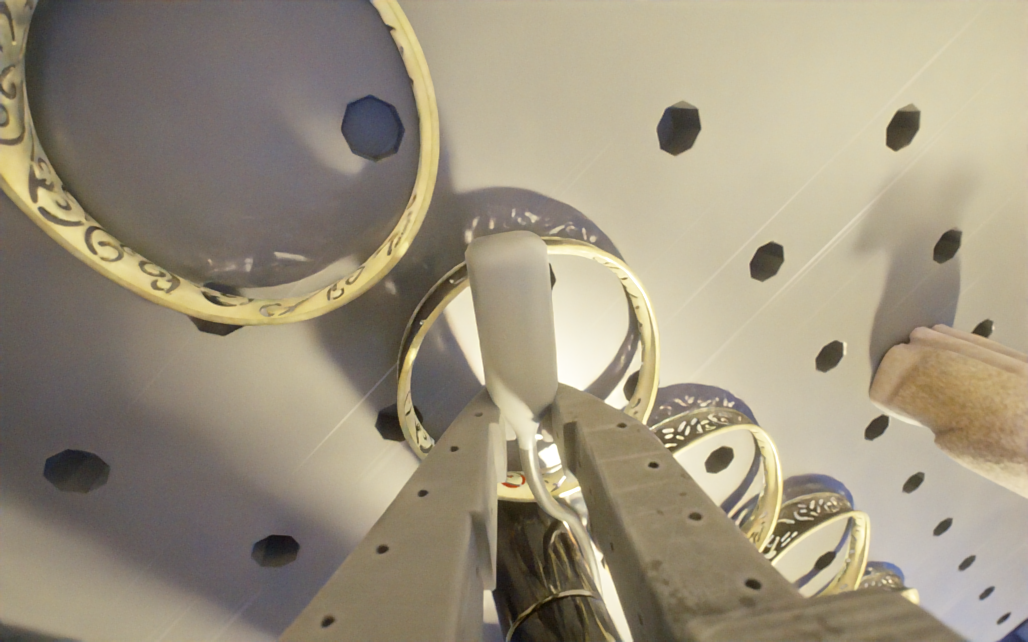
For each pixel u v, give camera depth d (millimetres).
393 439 128
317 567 136
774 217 132
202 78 86
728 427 143
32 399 99
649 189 119
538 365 82
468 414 85
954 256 158
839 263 145
